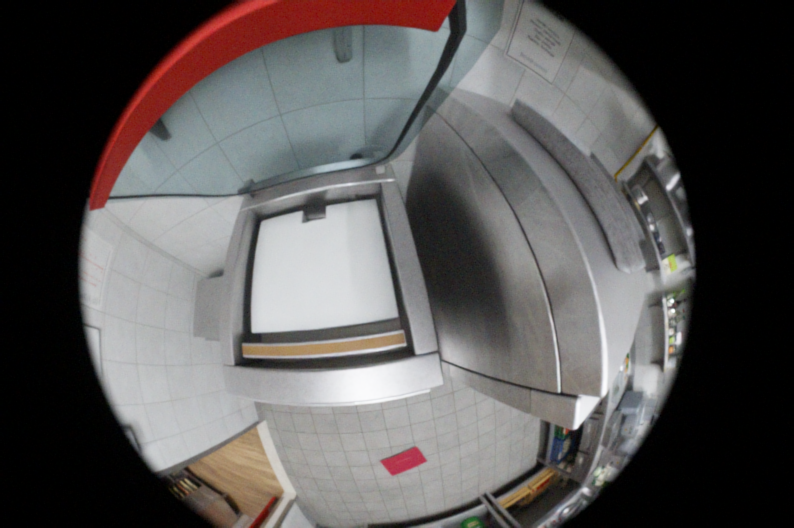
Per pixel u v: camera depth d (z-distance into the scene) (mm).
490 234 203
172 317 457
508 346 181
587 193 102
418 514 573
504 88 217
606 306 64
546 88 163
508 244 172
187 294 611
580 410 58
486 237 213
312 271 327
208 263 712
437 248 393
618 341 52
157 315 348
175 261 528
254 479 577
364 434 1021
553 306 114
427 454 950
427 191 389
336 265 334
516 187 140
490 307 221
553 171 117
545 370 114
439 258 391
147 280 306
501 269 191
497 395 192
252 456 737
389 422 1075
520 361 156
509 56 122
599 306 65
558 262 106
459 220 276
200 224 443
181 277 573
